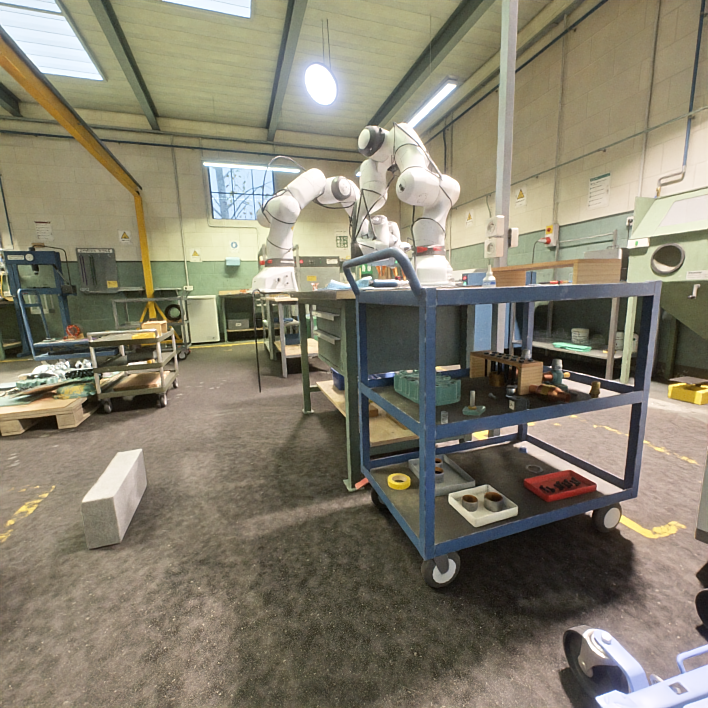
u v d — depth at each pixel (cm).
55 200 577.7
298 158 685.7
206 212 649.7
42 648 86.8
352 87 536.7
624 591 97.4
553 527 124.0
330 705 72.8
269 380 348.2
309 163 693.5
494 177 490.7
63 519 137.6
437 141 613.1
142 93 492.7
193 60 463.4
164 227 632.2
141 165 607.4
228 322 652.3
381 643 85.2
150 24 400.3
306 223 709.1
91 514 118.9
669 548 112.5
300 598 98.5
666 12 289.8
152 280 638.9
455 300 83.1
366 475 132.9
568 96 377.0
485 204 512.4
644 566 105.7
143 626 91.7
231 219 664.7
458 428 89.0
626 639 84.3
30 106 550.4
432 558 92.7
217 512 138.9
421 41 441.9
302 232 709.3
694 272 237.1
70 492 156.8
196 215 645.3
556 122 393.1
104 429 231.5
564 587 99.3
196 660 82.7
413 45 448.9
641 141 315.0
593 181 358.9
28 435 225.4
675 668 77.6
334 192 160.4
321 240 723.6
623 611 91.5
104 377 311.6
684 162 282.6
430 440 86.8
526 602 95.0
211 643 86.6
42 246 558.5
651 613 90.7
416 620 90.9
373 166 141.4
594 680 72.6
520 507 112.1
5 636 90.2
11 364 485.6
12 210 562.5
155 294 643.8
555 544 115.9
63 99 324.1
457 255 586.3
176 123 614.2
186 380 359.5
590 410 103.1
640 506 134.0
